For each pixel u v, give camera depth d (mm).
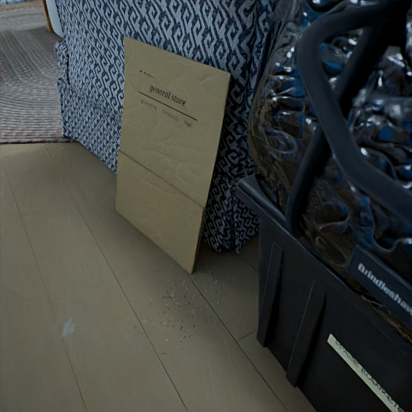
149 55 739
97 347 686
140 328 717
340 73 311
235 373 649
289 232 418
